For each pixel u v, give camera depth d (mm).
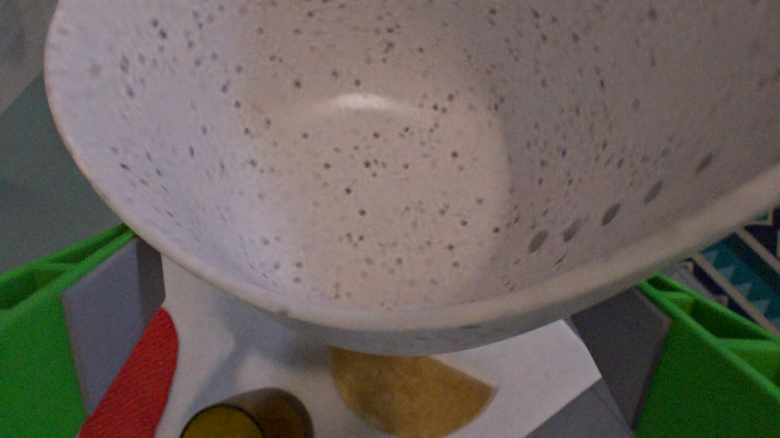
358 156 154
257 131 147
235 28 131
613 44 101
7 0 265
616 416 1084
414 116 159
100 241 82
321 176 151
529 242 124
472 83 149
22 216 385
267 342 437
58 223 415
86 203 418
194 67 126
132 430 456
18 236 398
